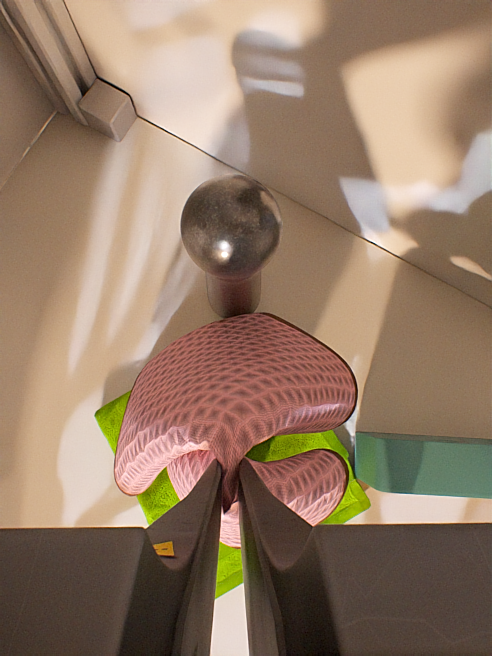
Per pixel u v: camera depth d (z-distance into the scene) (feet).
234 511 0.464
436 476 0.845
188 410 0.555
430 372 1.084
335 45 0.651
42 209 1.138
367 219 1.047
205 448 0.470
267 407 0.541
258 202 0.601
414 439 0.894
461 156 0.716
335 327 1.099
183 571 0.205
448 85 0.612
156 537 0.270
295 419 0.611
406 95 0.664
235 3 0.678
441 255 1.018
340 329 1.098
